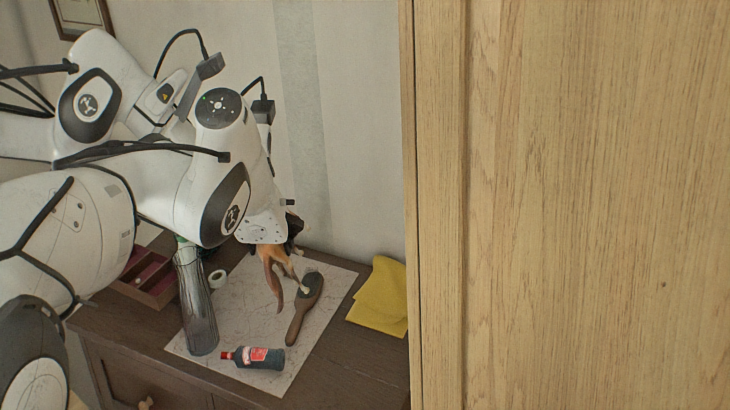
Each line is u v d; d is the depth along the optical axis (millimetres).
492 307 820
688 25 584
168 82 1065
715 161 618
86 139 1012
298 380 1341
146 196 850
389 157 1488
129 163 819
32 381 482
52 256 560
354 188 1579
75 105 1000
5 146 1039
